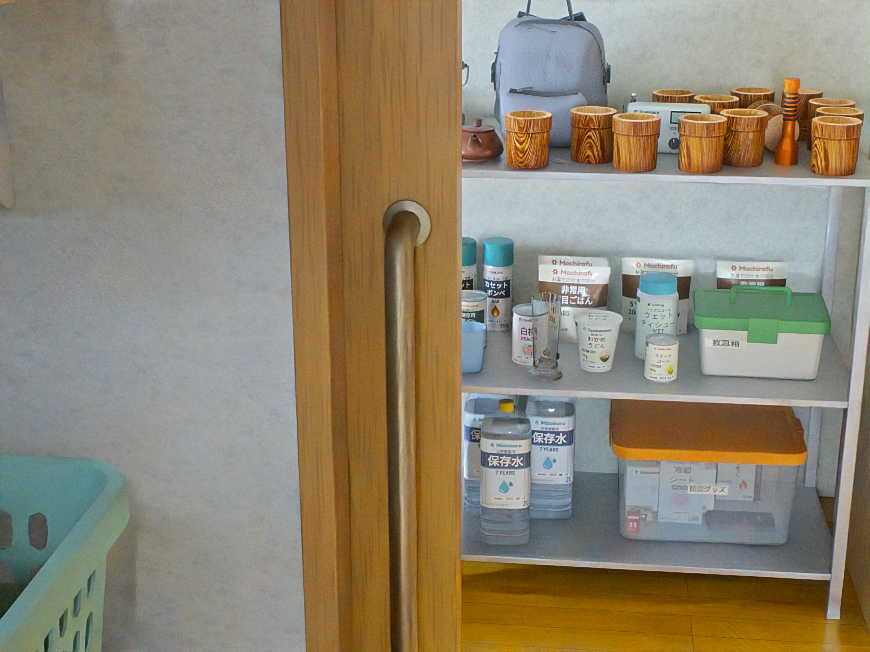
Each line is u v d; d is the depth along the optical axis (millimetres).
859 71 2840
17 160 907
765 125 2554
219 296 922
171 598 1003
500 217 3031
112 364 948
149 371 946
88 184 907
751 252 2990
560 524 2941
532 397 3005
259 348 931
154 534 988
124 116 889
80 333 943
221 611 1002
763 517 2924
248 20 859
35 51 882
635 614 2784
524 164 2554
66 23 874
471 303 2847
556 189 2996
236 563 987
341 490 972
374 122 919
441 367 970
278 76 868
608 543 2860
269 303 919
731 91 2811
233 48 866
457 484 1005
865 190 2909
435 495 1003
